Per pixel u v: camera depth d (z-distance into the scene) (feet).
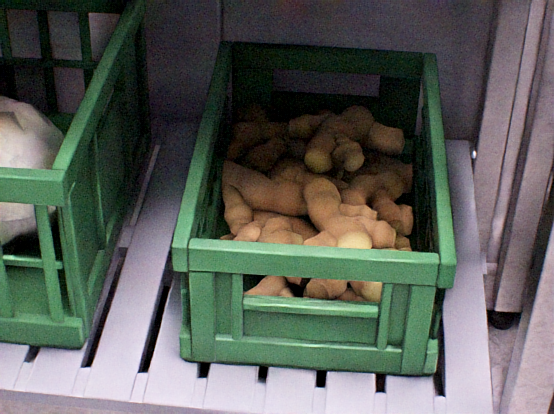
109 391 2.560
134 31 2.961
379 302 2.639
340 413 2.525
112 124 2.794
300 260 2.392
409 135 3.285
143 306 2.805
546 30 3.145
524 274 3.704
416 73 3.145
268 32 3.358
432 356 2.564
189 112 3.574
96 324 2.779
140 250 2.988
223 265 2.417
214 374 2.617
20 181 2.320
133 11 2.951
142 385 2.584
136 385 2.584
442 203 2.546
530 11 3.228
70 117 3.350
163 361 2.647
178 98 3.543
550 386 2.371
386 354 2.570
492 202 3.521
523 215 3.543
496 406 2.555
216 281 2.480
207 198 2.835
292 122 3.046
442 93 3.442
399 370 2.600
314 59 3.140
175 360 2.651
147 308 2.799
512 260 3.669
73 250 2.487
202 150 2.698
